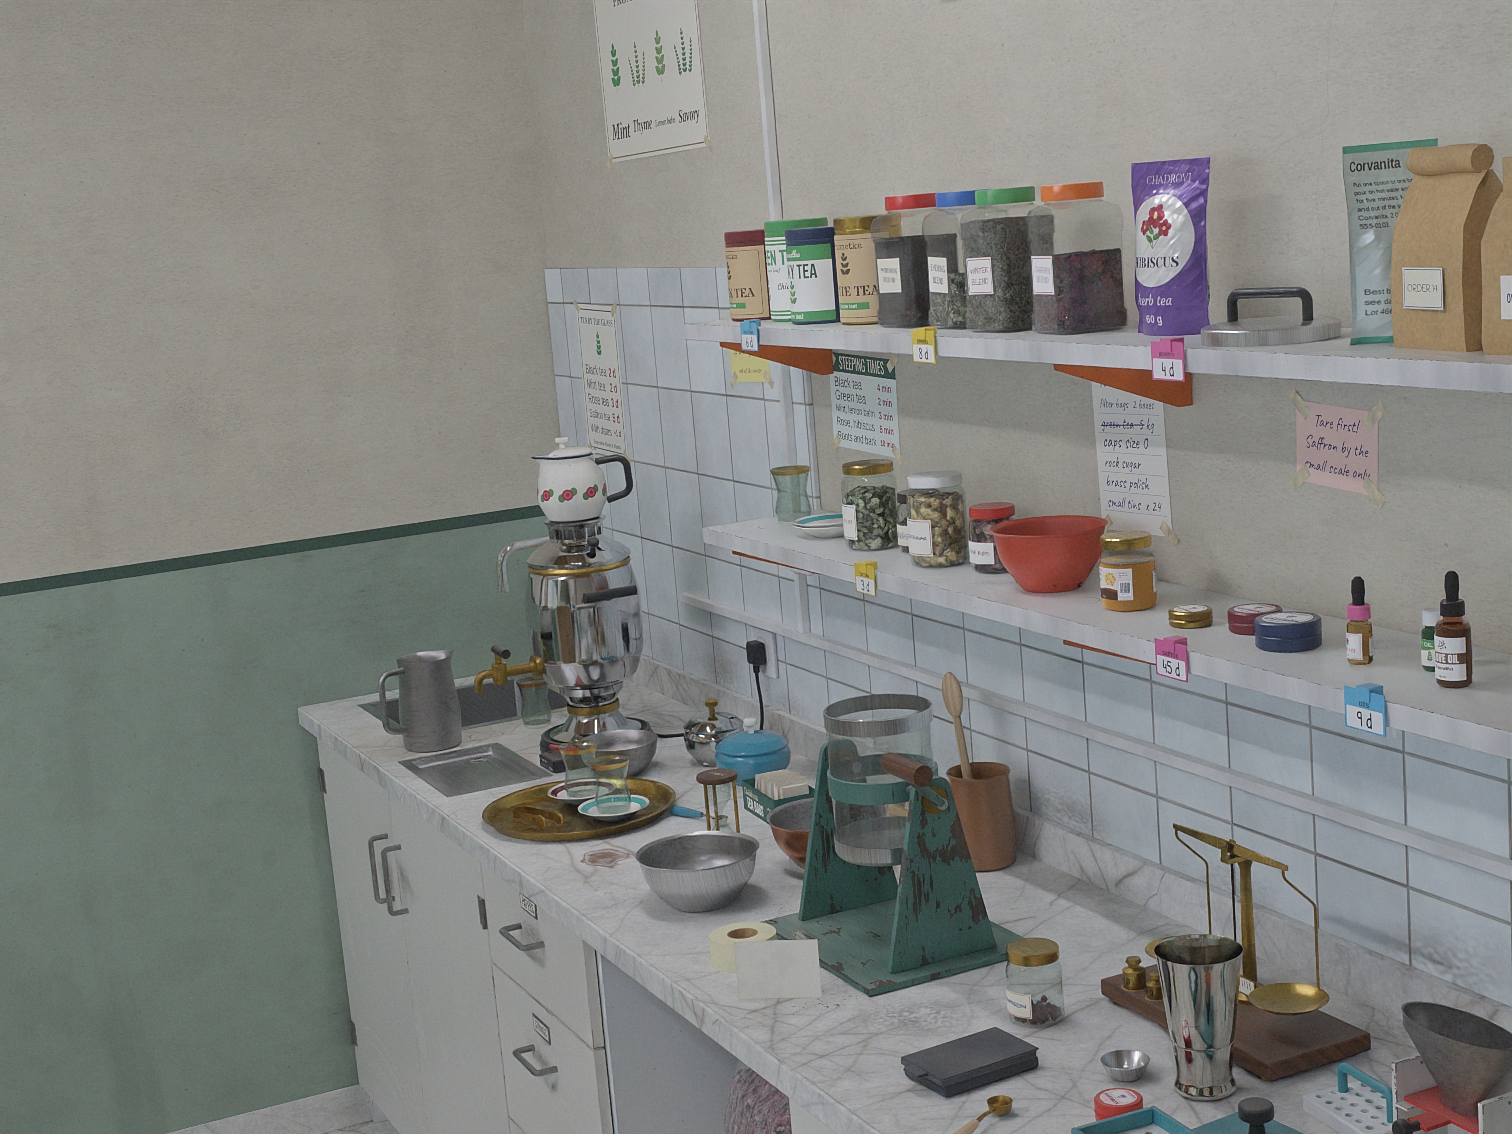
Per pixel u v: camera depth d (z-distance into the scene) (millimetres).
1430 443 2197
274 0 4130
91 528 4101
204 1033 4317
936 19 2931
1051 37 2693
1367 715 2018
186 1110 4320
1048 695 2913
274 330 4207
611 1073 3049
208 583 4211
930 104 2978
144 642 4171
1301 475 2385
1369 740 2336
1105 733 2774
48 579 4078
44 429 4042
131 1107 4271
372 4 4212
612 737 3665
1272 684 2148
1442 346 1962
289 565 4276
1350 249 2070
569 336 4352
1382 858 2346
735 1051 2478
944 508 2843
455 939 3615
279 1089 4400
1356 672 2118
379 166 4257
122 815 4193
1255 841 2547
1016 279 2595
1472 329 1930
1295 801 2442
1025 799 3009
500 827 3293
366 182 4250
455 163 4323
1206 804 2624
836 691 3496
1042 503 2873
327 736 4108
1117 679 2758
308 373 4246
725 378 3702
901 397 3176
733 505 3752
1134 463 2668
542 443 4477
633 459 4140
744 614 3743
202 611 4212
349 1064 4459
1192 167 2330
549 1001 3194
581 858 3163
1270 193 2363
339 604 4330
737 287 3254
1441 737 1940
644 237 3954
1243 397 2458
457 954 3618
